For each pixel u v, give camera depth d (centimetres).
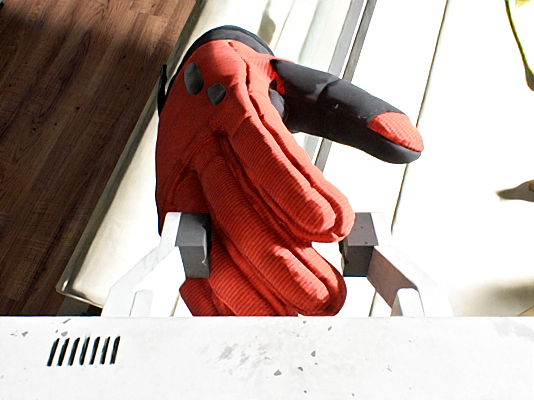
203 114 18.7
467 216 63.8
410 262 13.5
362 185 66.0
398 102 70.7
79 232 161.1
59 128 176.4
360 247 14.2
